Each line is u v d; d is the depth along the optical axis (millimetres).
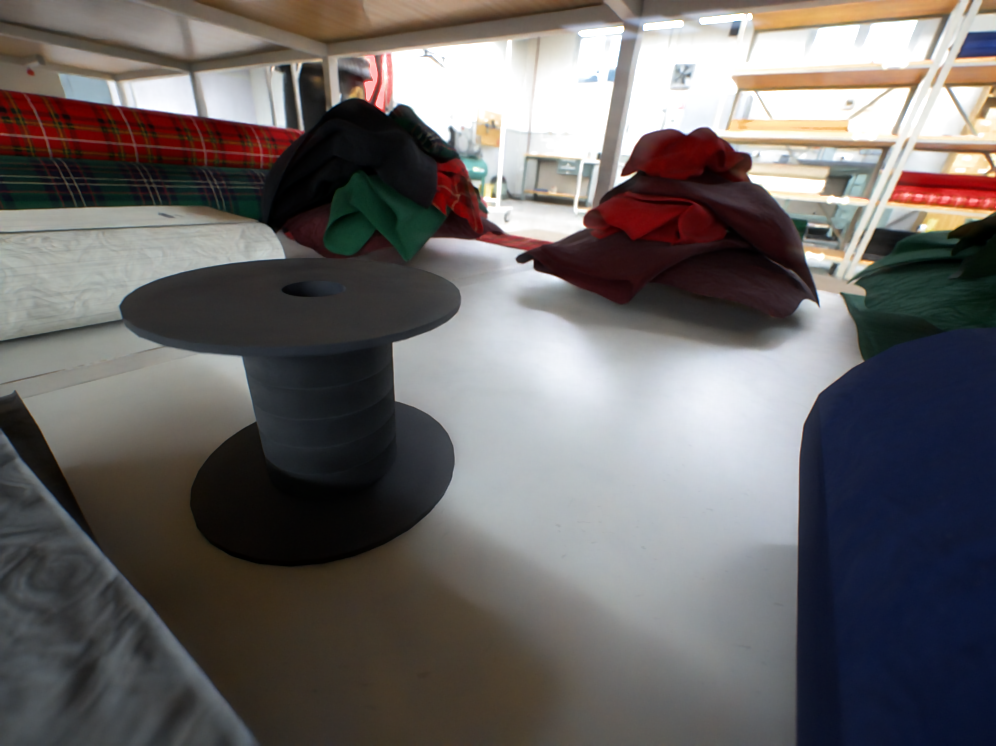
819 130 2876
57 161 697
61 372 344
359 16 1189
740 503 266
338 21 1248
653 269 591
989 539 92
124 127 780
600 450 306
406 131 771
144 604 117
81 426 282
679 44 6310
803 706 106
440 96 6348
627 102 1011
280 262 263
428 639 174
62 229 399
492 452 293
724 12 846
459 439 304
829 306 790
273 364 194
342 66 1925
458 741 143
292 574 195
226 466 252
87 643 105
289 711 147
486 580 201
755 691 166
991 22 4601
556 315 597
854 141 2777
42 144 703
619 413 357
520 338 501
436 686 158
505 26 1106
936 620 85
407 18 1170
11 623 108
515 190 8757
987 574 86
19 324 365
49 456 190
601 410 359
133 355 382
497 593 195
